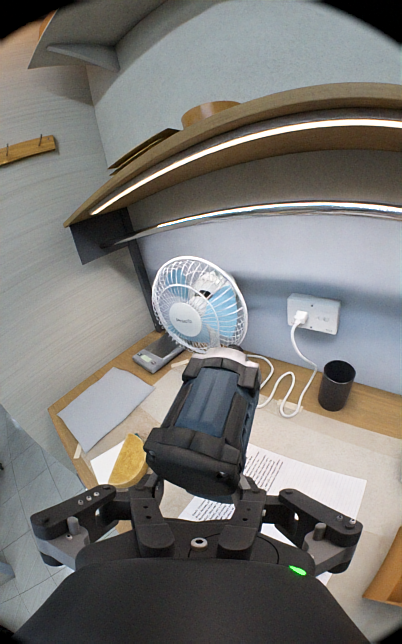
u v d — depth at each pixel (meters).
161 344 0.787
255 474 0.355
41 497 1.013
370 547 0.152
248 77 0.217
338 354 0.471
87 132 0.513
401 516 0.165
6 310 0.518
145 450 0.110
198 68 0.241
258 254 0.488
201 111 0.183
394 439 0.296
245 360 0.159
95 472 0.413
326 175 0.283
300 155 0.289
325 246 0.369
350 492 0.257
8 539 0.638
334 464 0.317
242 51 0.166
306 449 0.367
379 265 0.306
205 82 0.267
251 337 0.652
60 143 0.463
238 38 0.137
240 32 0.120
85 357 0.777
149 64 0.268
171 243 0.660
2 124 0.260
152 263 0.783
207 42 0.169
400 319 0.317
